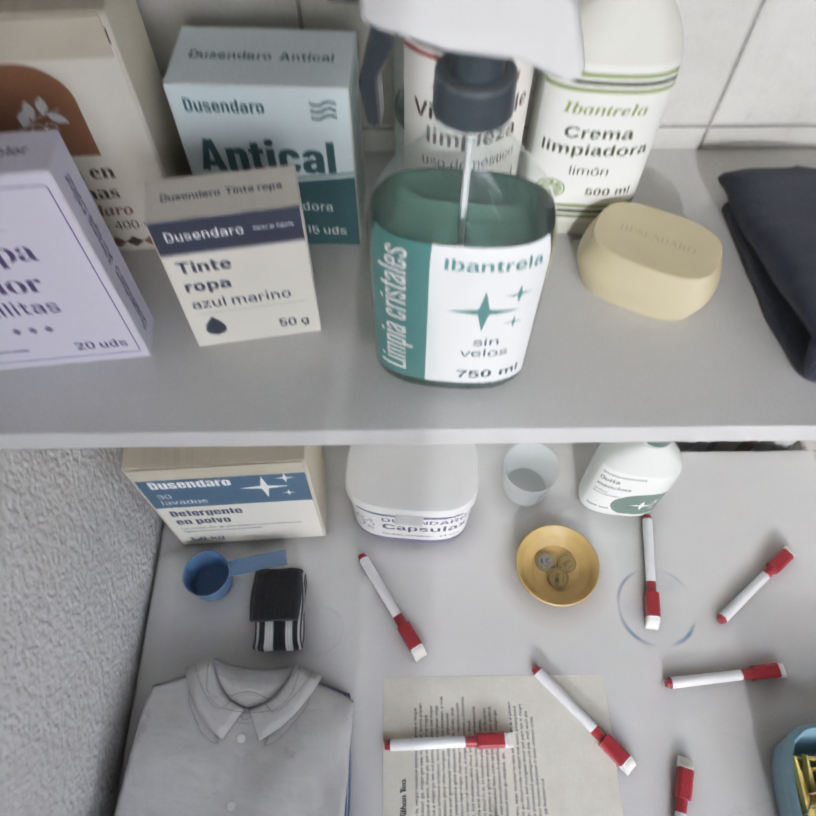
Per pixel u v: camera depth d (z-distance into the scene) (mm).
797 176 481
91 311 407
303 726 684
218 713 694
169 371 445
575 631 785
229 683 714
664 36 381
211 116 411
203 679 713
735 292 480
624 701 748
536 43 256
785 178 480
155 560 833
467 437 433
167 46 475
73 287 388
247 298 422
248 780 661
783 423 429
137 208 463
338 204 467
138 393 437
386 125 532
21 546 542
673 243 446
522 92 385
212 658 725
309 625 786
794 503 864
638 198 525
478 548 832
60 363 446
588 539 839
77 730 631
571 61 260
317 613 793
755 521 852
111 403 433
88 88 387
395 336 398
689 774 700
